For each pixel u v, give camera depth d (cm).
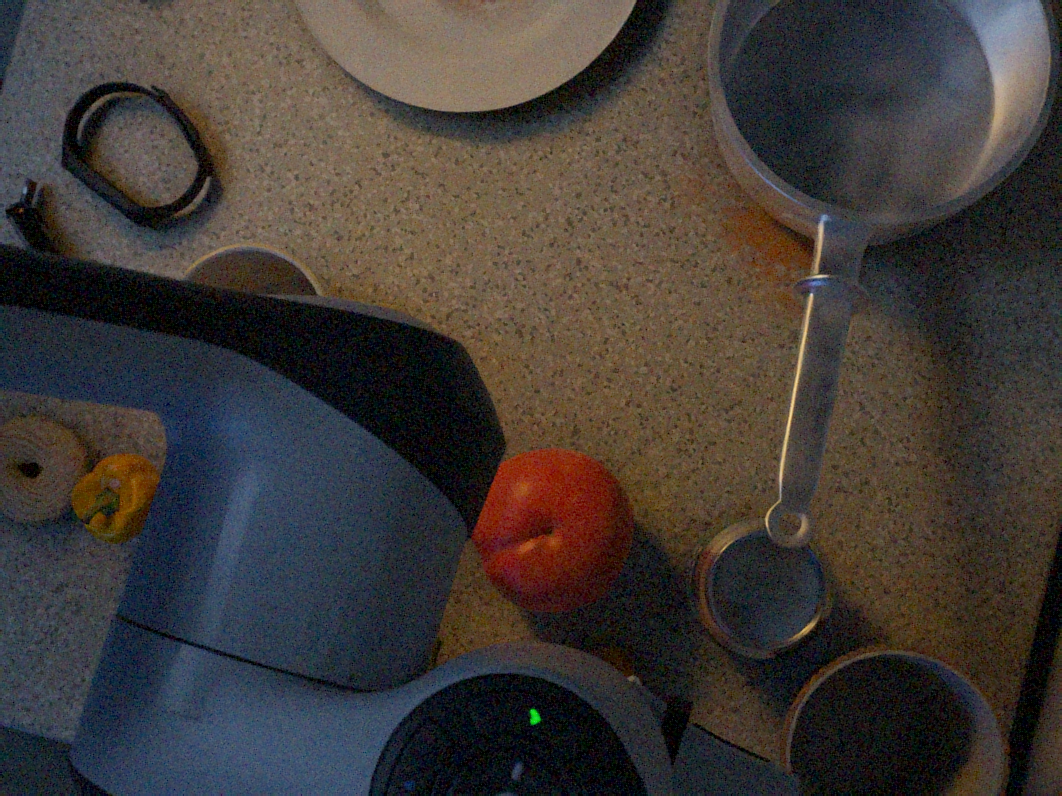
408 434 44.2
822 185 81.7
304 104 84.7
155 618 43.9
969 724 73.5
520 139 83.9
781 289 82.7
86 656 83.8
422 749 38.7
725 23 76.2
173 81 85.1
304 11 82.9
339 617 43.5
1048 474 81.4
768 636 70.7
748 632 70.8
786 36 82.7
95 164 85.1
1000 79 80.5
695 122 83.4
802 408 72.0
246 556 43.2
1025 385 81.7
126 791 42.9
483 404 46.4
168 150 85.0
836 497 81.9
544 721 39.0
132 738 43.1
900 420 82.0
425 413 44.4
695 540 82.3
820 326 73.4
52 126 85.4
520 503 75.5
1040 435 81.5
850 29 82.5
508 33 83.7
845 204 81.6
